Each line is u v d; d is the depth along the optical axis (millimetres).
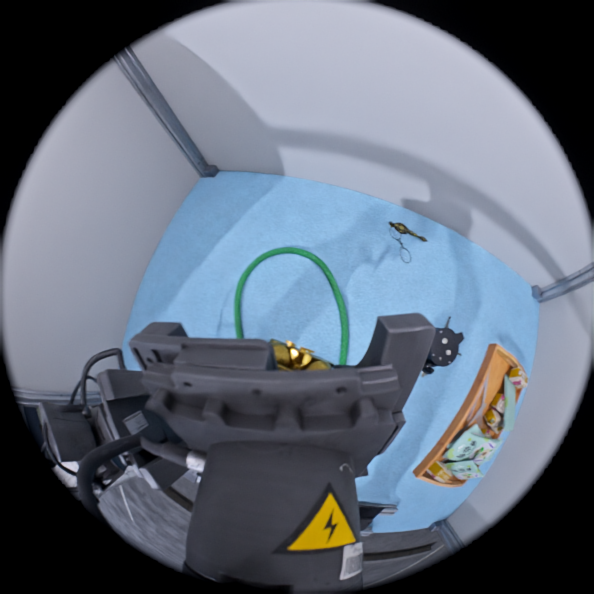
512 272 362
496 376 305
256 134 391
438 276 408
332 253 459
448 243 421
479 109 94
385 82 157
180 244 540
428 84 117
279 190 527
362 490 307
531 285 329
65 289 243
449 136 195
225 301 471
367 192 476
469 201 303
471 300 379
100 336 397
